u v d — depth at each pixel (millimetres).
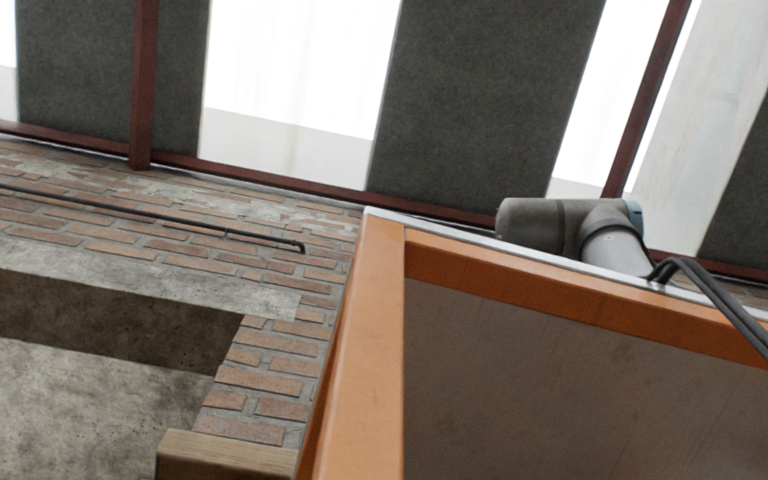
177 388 3132
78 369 3108
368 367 265
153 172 3075
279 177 3133
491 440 488
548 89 2985
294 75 2991
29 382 3141
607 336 454
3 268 2039
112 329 2106
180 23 2921
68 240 2291
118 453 3278
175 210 2726
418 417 482
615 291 422
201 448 605
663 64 2781
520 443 488
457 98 3011
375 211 434
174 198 2832
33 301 2077
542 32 2895
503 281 413
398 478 211
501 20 2871
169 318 2086
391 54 2950
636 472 495
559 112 3024
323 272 2457
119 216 2555
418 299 448
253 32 2934
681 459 490
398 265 365
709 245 3256
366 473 209
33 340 2128
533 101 3002
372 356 273
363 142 4392
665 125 4396
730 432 480
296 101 3046
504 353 461
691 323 421
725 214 3197
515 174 3149
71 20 2933
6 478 3354
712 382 465
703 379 465
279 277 2349
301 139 3111
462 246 422
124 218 2554
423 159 3134
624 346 457
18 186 2525
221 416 1611
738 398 469
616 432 482
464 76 2968
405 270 412
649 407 474
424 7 2858
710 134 4411
